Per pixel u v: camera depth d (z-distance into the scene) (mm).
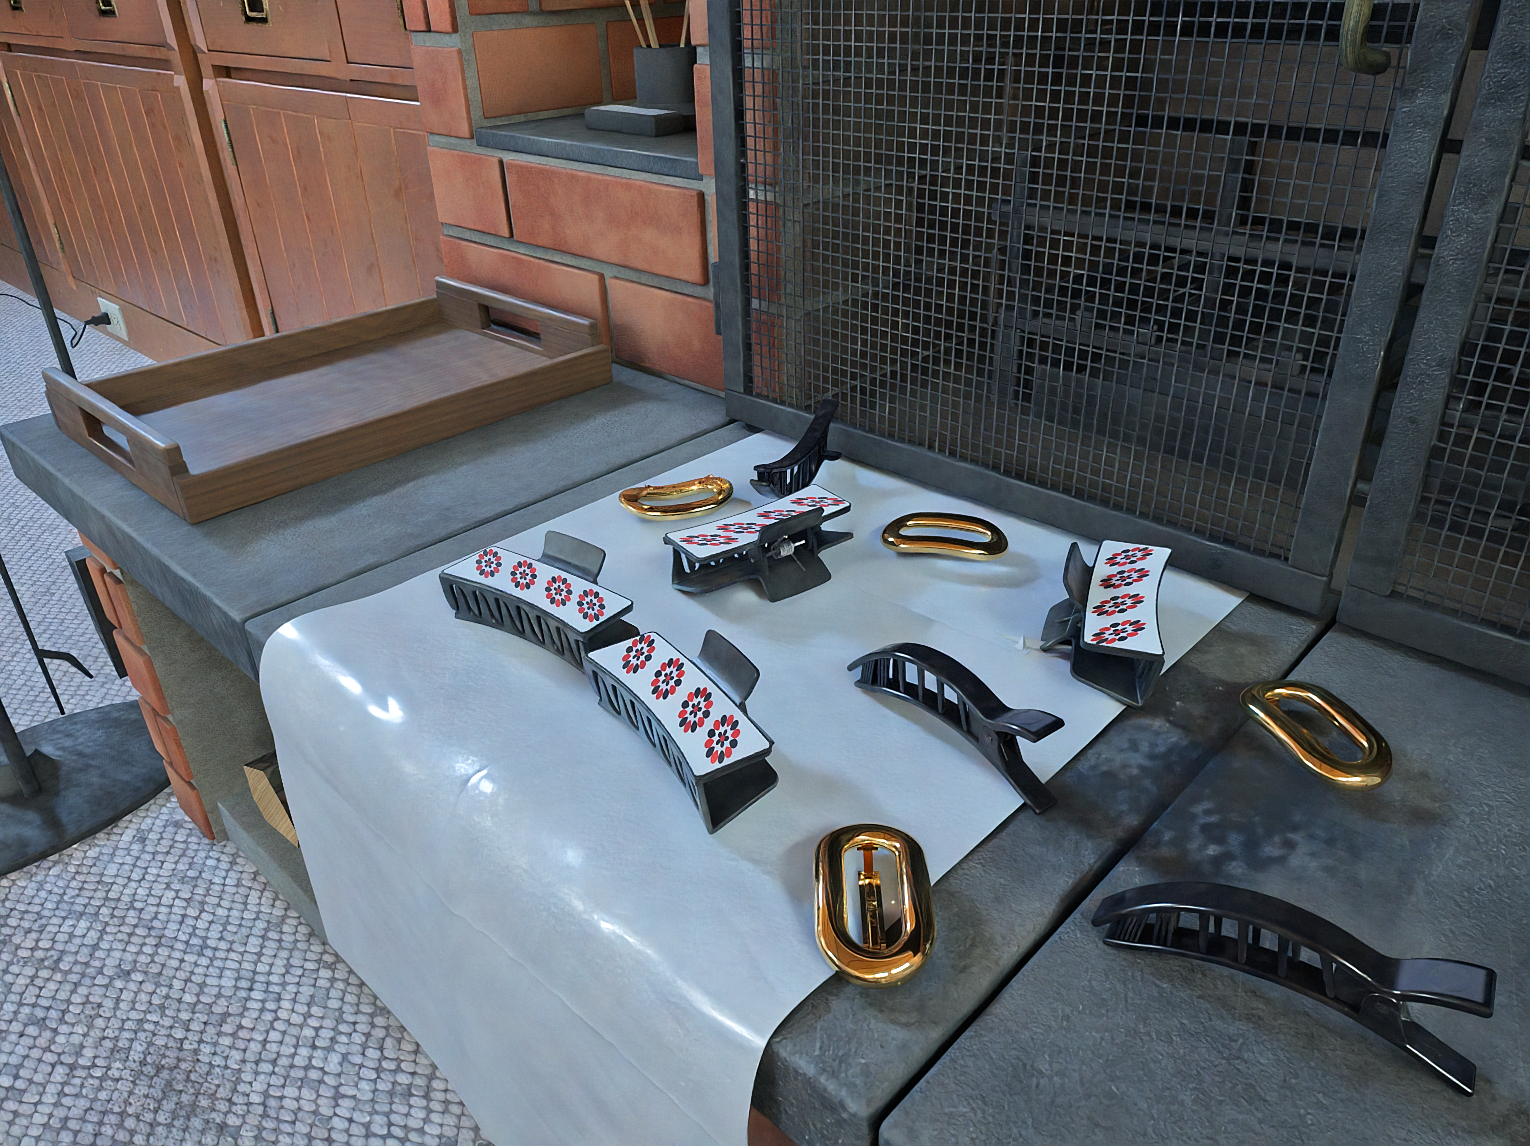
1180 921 395
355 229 1476
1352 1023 357
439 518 692
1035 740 426
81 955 906
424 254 1379
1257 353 536
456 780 468
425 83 981
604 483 732
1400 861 419
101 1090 797
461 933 480
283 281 1692
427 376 902
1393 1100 333
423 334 1003
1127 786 458
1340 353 504
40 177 2329
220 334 1955
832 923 376
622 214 863
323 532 679
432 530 678
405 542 665
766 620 575
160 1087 798
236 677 977
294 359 947
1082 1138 325
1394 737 483
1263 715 472
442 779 471
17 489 1717
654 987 386
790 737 491
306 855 623
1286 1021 358
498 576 559
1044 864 421
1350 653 540
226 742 990
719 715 453
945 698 485
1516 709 499
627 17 1045
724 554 577
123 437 801
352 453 754
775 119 729
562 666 543
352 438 750
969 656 543
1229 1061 346
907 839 410
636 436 802
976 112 875
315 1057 817
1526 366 863
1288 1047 350
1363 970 335
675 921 394
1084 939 389
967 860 424
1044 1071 344
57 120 2121
